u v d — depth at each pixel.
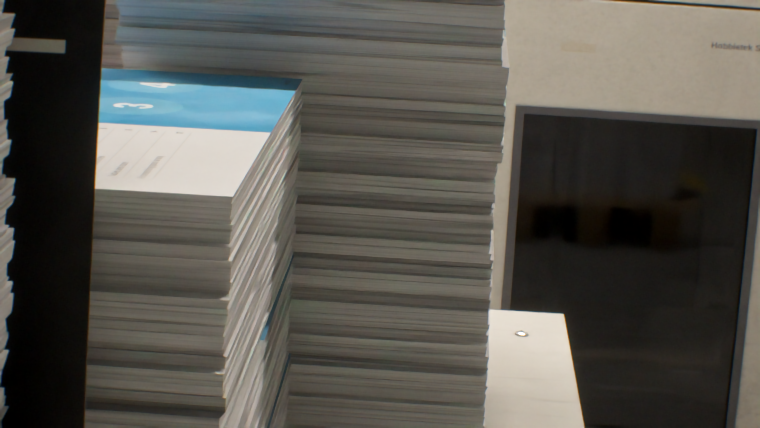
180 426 0.482
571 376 0.952
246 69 0.687
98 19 0.461
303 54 0.679
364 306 0.703
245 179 0.497
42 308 0.467
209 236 0.474
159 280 0.478
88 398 0.487
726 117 3.129
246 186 0.501
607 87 3.128
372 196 0.696
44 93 0.463
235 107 0.600
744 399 3.245
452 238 0.697
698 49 3.105
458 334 0.707
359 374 0.708
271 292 0.604
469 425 0.716
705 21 3.093
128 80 0.646
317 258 0.704
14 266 0.467
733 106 3.124
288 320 0.691
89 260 0.466
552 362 0.975
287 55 0.680
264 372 0.594
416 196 0.690
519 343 1.007
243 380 0.537
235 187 0.477
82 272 0.466
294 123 0.652
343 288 0.707
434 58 0.677
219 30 0.684
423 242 0.694
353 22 0.681
